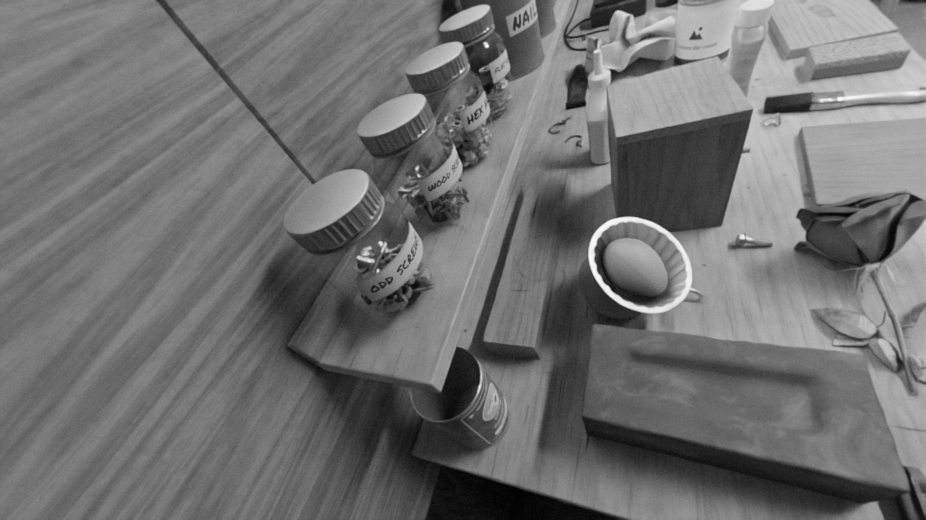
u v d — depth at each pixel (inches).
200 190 8.34
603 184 23.33
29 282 6.01
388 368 10.04
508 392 16.49
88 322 6.67
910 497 10.00
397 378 9.77
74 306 6.50
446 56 12.39
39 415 6.13
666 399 12.24
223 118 8.78
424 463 17.55
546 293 17.99
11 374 5.85
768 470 10.82
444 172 11.17
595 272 14.57
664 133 14.82
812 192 17.42
